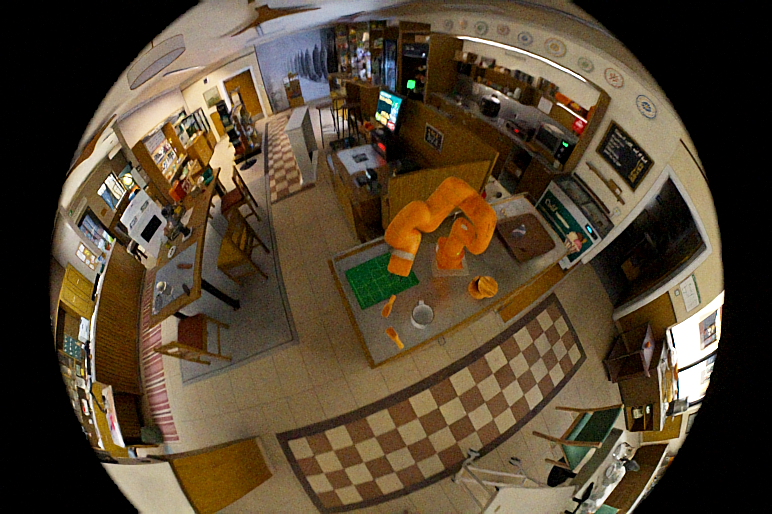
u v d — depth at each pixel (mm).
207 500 375
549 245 1086
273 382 1643
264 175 2985
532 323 1871
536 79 1341
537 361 1692
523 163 2160
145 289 2041
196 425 1307
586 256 2110
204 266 2196
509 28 888
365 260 1030
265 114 4542
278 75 3542
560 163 1649
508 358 1731
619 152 937
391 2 1051
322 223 2428
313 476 1255
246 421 1441
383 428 1499
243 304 1969
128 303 1548
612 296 1967
